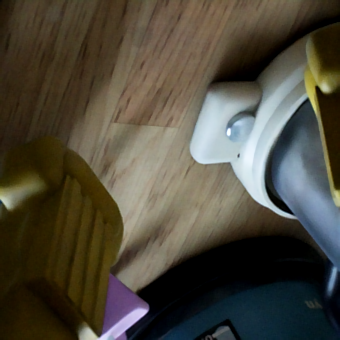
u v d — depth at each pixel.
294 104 0.339
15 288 0.129
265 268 0.464
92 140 0.346
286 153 0.351
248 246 0.453
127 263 0.423
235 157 0.371
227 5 0.327
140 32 0.316
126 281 0.435
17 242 0.141
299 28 0.357
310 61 0.130
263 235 0.466
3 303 0.129
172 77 0.342
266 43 0.354
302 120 0.344
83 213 0.149
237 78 0.361
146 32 0.318
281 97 0.345
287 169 0.351
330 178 0.114
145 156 0.370
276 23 0.348
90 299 0.139
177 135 0.370
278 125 0.344
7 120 0.317
